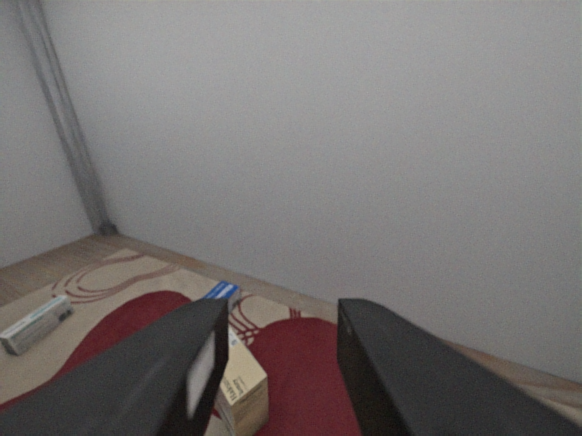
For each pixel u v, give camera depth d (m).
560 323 0.352
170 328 0.067
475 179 0.333
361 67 0.343
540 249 0.330
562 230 0.312
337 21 0.335
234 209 0.553
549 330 0.362
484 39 0.280
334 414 0.330
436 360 0.054
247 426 0.289
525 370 0.390
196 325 0.069
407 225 0.397
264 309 0.509
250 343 0.432
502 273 0.361
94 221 0.794
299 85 0.389
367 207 0.415
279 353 0.415
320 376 0.378
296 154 0.436
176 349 0.058
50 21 0.590
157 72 0.504
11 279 0.593
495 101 0.295
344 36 0.338
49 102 0.654
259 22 0.381
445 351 0.058
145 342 0.061
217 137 0.499
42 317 0.435
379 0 0.308
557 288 0.338
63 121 0.670
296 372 0.384
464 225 0.360
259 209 0.521
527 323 0.372
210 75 0.453
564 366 0.371
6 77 0.583
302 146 0.425
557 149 0.287
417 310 0.445
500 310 0.382
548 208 0.311
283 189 0.475
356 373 0.065
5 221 0.626
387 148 0.367
